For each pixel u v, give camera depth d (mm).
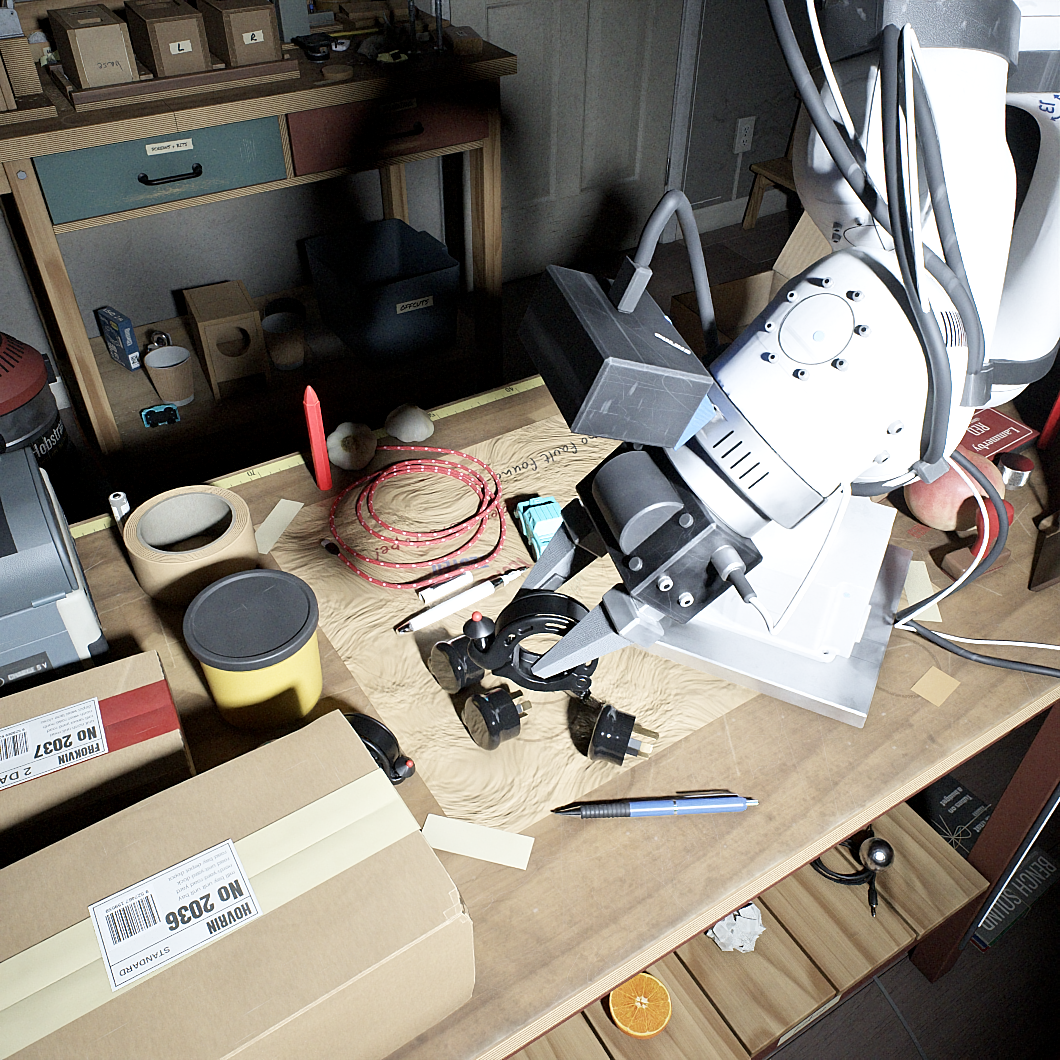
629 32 2852
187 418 2210
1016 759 1745
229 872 519
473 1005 571
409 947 491
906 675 767
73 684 677
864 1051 1366
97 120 1676
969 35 376
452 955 524
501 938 602
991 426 1002
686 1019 1116
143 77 1770
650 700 745
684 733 721
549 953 595
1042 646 787
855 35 382
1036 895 1515
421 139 2023
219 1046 453
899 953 1222
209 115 1750
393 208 2659
